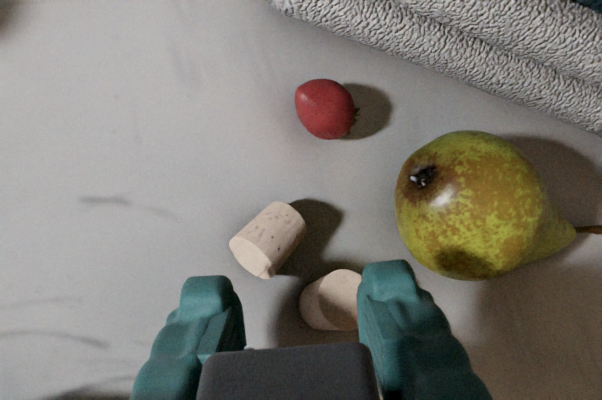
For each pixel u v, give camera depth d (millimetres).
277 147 327
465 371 209
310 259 322
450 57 339
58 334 280
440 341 223
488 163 295
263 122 327
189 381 218
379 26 327
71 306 283
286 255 301
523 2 304
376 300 247
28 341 275
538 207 301
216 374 148
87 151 297
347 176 337
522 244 301
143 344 290
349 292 301
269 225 298
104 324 286
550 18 308
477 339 344
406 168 306
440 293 342
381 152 346
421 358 216
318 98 311
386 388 229
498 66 343
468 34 334
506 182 294
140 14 317
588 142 393
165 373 220
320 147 335
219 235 310
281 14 341
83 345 282
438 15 309
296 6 320
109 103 304
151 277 296
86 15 308
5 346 272
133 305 292
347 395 138
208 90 321
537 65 346
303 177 329
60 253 286
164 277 298
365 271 255
